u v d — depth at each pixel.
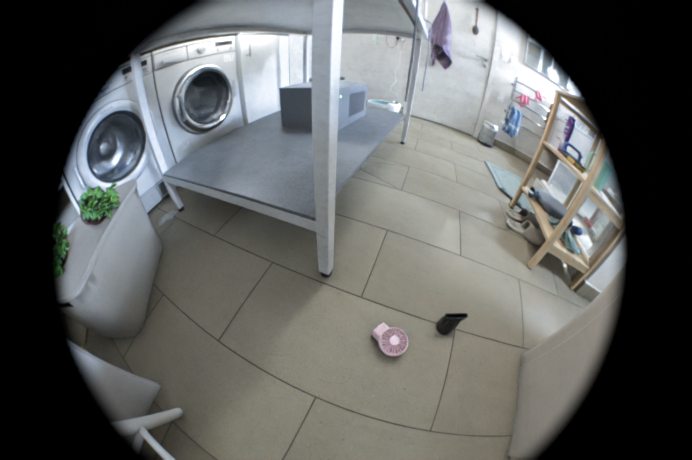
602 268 0.416
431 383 0.438
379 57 1.686
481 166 1.321
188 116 0.789
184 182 0.616
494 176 1.219
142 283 0.501
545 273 0.671
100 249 0.295
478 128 1.820
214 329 0.506
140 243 0.511
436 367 0.466
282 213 0.508
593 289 0.493
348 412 0.397
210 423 0.333
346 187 0.959
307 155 0.683
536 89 1.067
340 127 0.879
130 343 0.412
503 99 1.410
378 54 1.660
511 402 0.360
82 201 0.237
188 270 0.625
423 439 0.340
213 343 0.479
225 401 0.383
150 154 0.682
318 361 0.479
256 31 0.641
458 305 0.586
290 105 0.819
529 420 0.261
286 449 0.324
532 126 1.413
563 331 0.300
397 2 0.287
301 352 0.492
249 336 0.507
